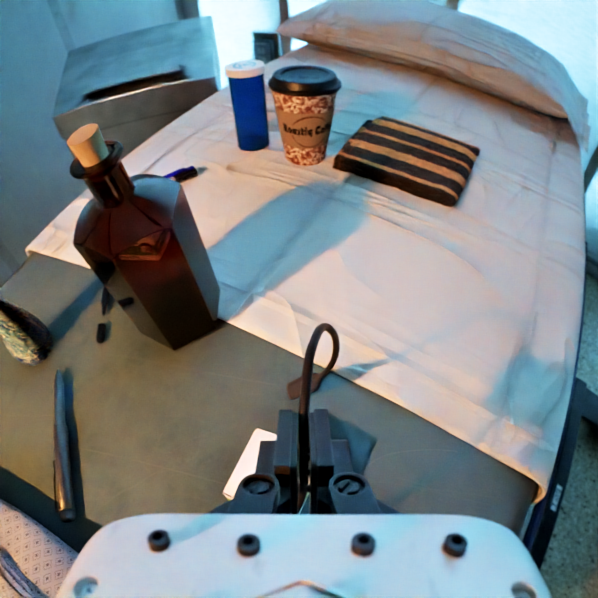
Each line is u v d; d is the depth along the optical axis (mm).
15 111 801
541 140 424
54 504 310
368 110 463
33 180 1018
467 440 285
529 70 379
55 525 304
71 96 654
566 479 799
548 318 310
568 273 325
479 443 283
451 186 362
